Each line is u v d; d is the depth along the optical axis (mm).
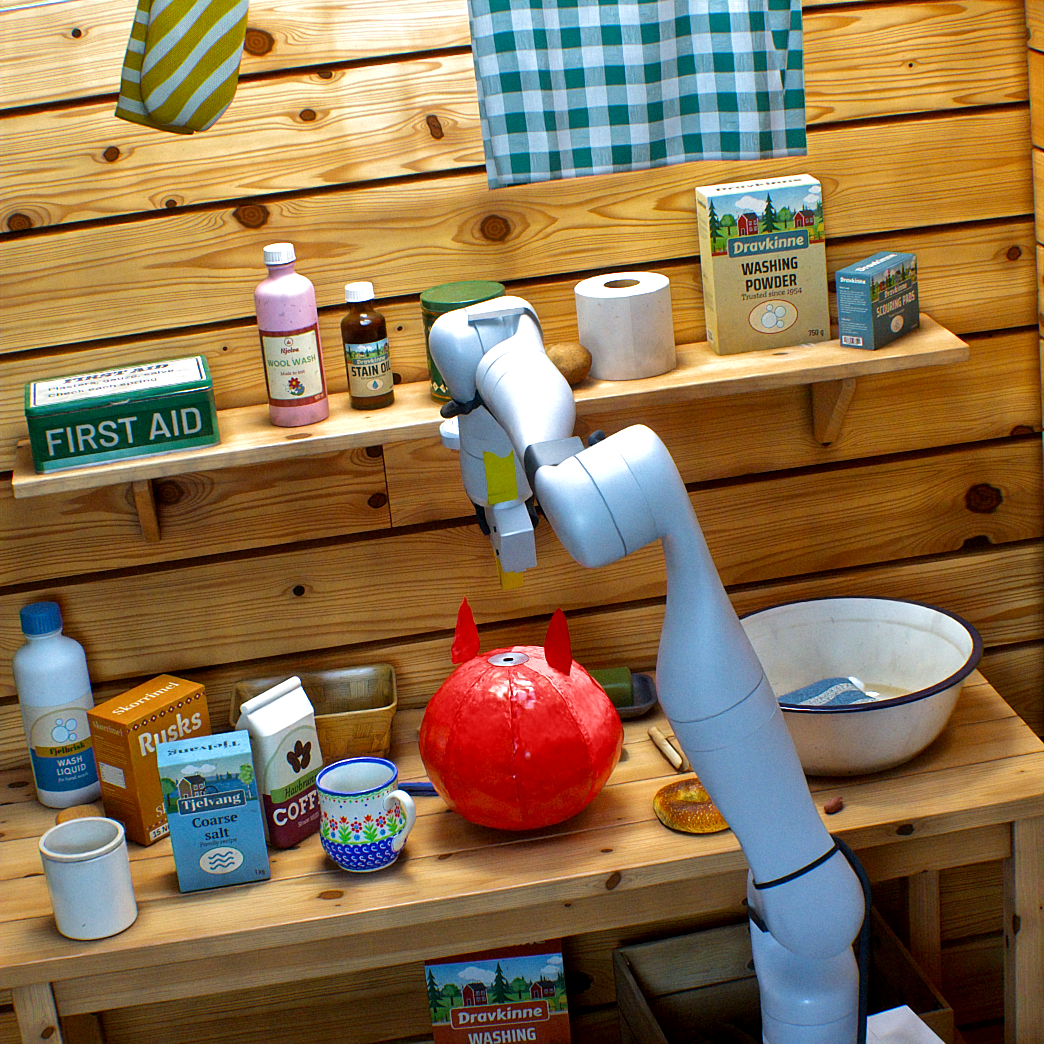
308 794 2550
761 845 1977
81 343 2672
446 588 2826
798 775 1972
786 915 2000
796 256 2680
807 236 2674
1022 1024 2601
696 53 2291
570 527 1852
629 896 2474
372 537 2794
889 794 2515
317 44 2587
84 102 2577
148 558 2753
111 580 2755
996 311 2822
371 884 2444
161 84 2315
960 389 2849
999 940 3123
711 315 2709
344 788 2509
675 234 2727
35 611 2639
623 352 2636
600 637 2880
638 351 2636
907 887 2995
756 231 2662
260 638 2809
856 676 2763
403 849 2513
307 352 2585
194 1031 2971
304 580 2794
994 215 2781
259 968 2433
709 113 2309
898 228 2768
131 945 2366
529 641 2866
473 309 2130
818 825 1985
